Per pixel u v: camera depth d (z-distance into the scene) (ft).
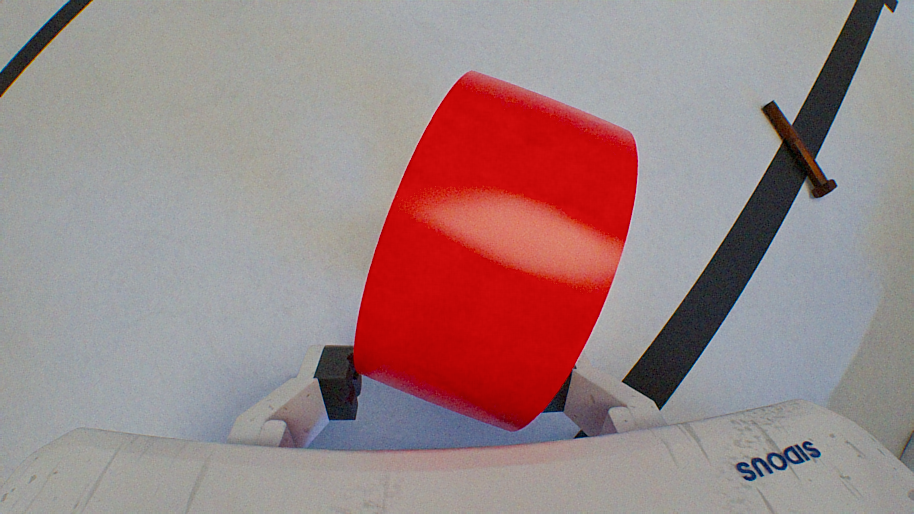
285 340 0.610
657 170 0.668
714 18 0.733
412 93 0.680
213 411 0.588
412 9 0.710
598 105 0.685
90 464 0.197
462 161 0.279
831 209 0.670
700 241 0.650
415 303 0.286
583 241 0.272
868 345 0.627
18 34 0.708
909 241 0.667
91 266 0.619
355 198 0.648
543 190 0.277
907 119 0.721
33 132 0.662
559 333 0.277
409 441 0.591
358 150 0.661
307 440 0.337
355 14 0.707
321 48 0.693
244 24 0.703
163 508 0.182
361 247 0.636
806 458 0.207
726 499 0.192
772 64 0.721
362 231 0.640
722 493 0.196
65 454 0.200
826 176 0.682
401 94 0.679
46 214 0.633
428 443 0.592
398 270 0.281
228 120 0.667
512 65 0.693
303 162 0.656
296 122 0.668
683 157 0.674
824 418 0.233
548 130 0.301
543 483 0.215
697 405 0.607
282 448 0.238
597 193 0.280
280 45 0.694
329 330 0.615
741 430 0.237
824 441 0.216
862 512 0.165
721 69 0.711
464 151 0.281
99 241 0.627
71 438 0.213
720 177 0.671
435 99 0.679
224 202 0.643
